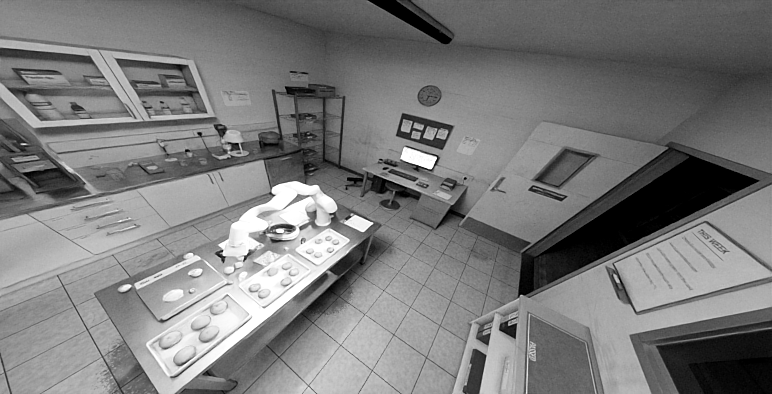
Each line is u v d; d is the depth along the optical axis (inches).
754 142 42.77
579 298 57.04
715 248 36.72
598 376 40.22
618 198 77.01
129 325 35.72
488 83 86.11
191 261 46.20
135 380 49.30
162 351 33.32
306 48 107.56
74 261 66.41
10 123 56.14
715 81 58.71
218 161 87.73
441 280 87.02
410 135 117.33
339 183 144.69
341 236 60.12
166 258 77.24
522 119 86.76
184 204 83.05
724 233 37.09
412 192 140.53
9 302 58.70
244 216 41.61
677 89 62.75
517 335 45.01
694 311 34.30
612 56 60.21
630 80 66.46
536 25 45.19
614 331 43.43
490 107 90.36
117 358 52.10
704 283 34.99
